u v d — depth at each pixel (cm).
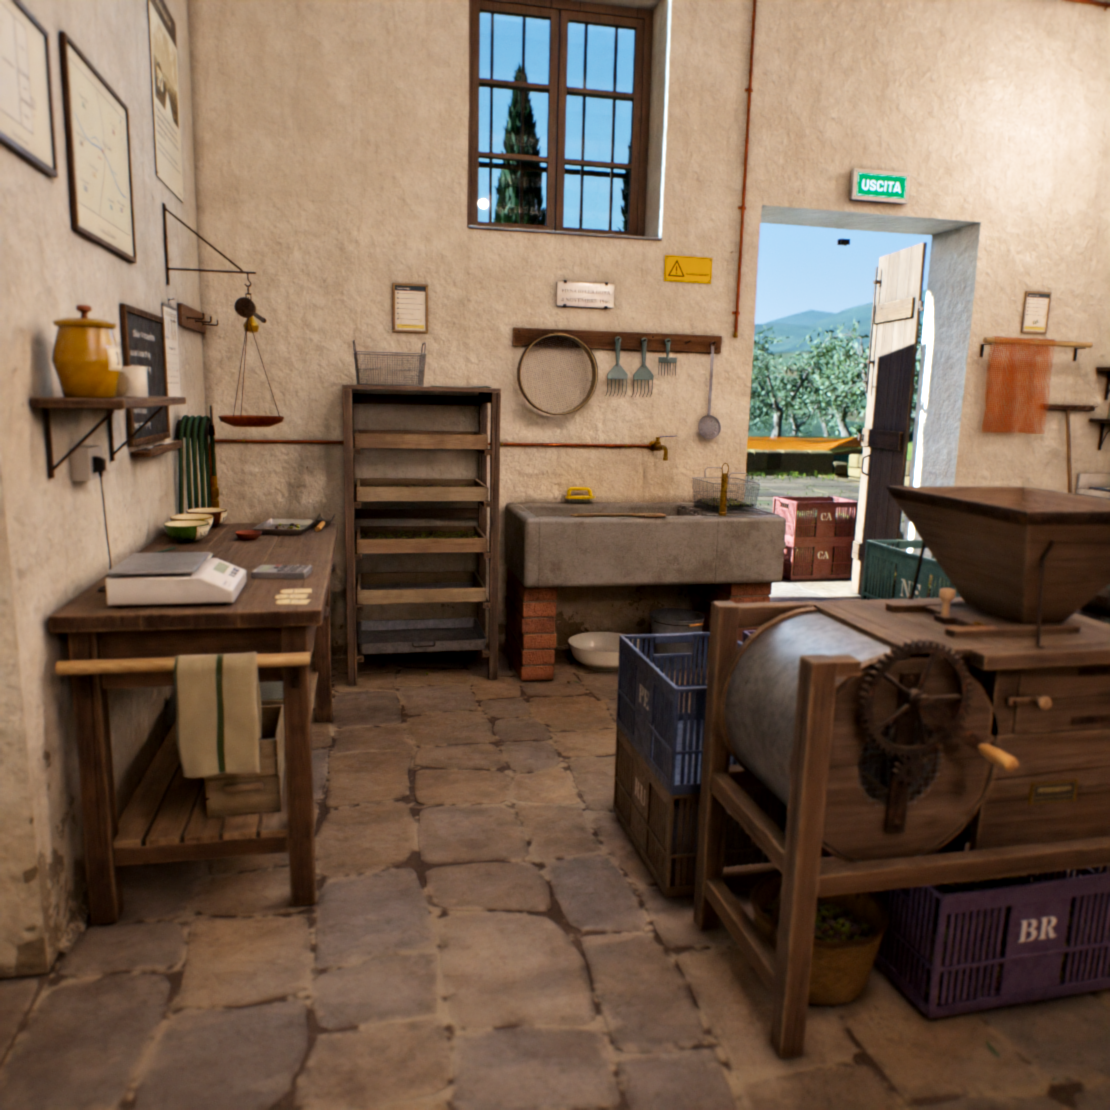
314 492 440.4
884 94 464.6
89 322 201.7
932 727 182.9
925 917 196.7
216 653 220.2
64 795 218.4
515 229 436.3
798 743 174.3
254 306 337.2
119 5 278.3
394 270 429.3
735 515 436.1
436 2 411.5
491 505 409.9
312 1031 189.7
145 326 302.7
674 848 267.4
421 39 413.0
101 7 258.7
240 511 434.5
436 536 431.9
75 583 229.4
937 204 482.2
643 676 258.3
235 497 432.8
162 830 229.0
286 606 220.2
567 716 379.8
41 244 208.0
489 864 258.5
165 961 210.9
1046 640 189.0
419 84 416.4
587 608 482.2
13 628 190.1
